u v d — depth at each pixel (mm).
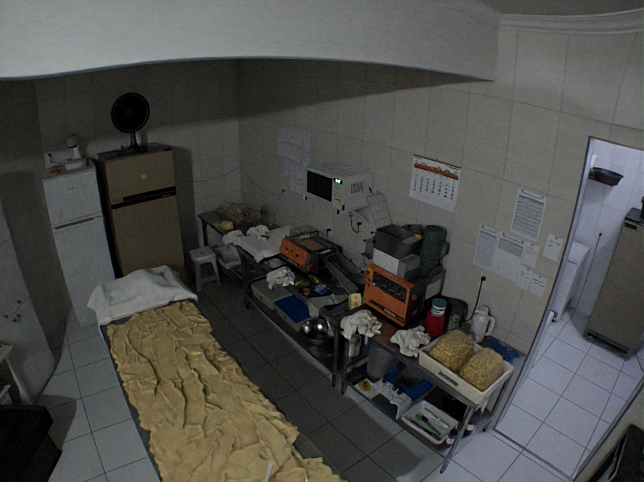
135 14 879
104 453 2375
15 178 2903
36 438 1989
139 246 3858
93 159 3828
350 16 1336
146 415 1868
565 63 1736
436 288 2816
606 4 1334
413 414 2729
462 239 2682
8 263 2457
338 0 1274
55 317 3626
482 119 2303
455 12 1698
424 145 2739
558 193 2013
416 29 1574
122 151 3622
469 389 2048
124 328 2554
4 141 2704
